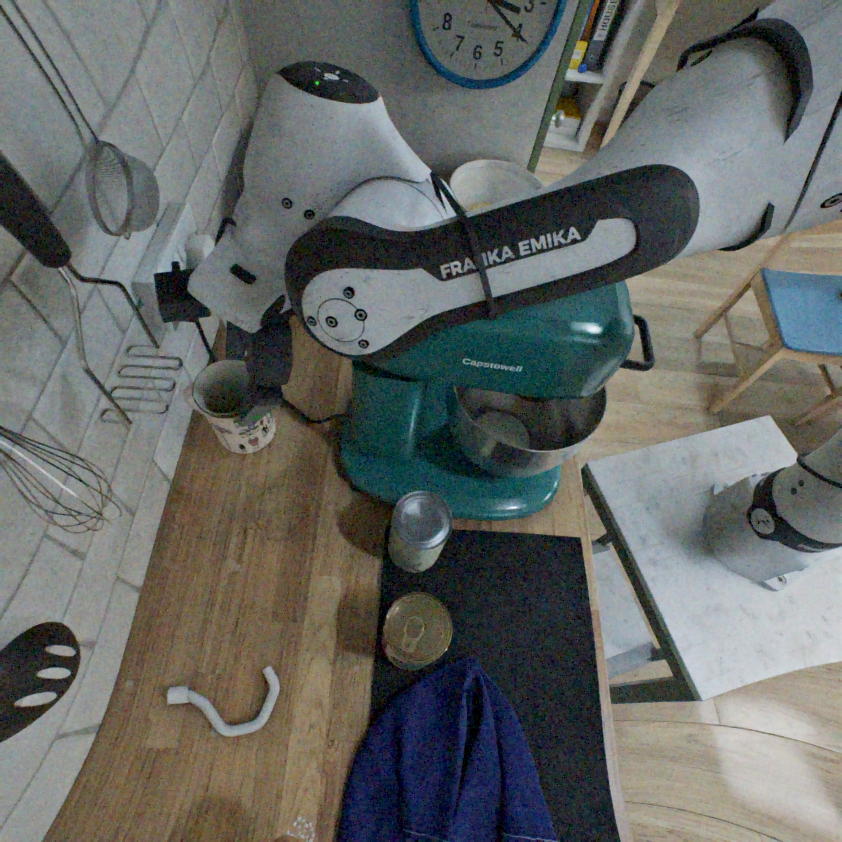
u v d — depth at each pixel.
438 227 0.289
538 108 0.934
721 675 0.684
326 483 0.728
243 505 0.699
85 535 0.490
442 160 1.037
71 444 0.456
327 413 0.787
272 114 0.327
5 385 0.371
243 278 0.397
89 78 0.460
